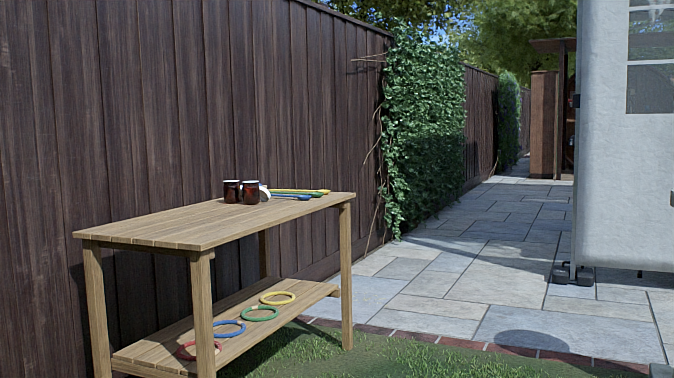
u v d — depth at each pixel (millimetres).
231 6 2628
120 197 2045
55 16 1760
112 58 1985
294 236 3299
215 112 2548
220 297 2637
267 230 2674
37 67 1719
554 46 9443
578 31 3307
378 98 4490
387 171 4488
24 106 1678
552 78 8906
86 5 1880
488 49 27902
